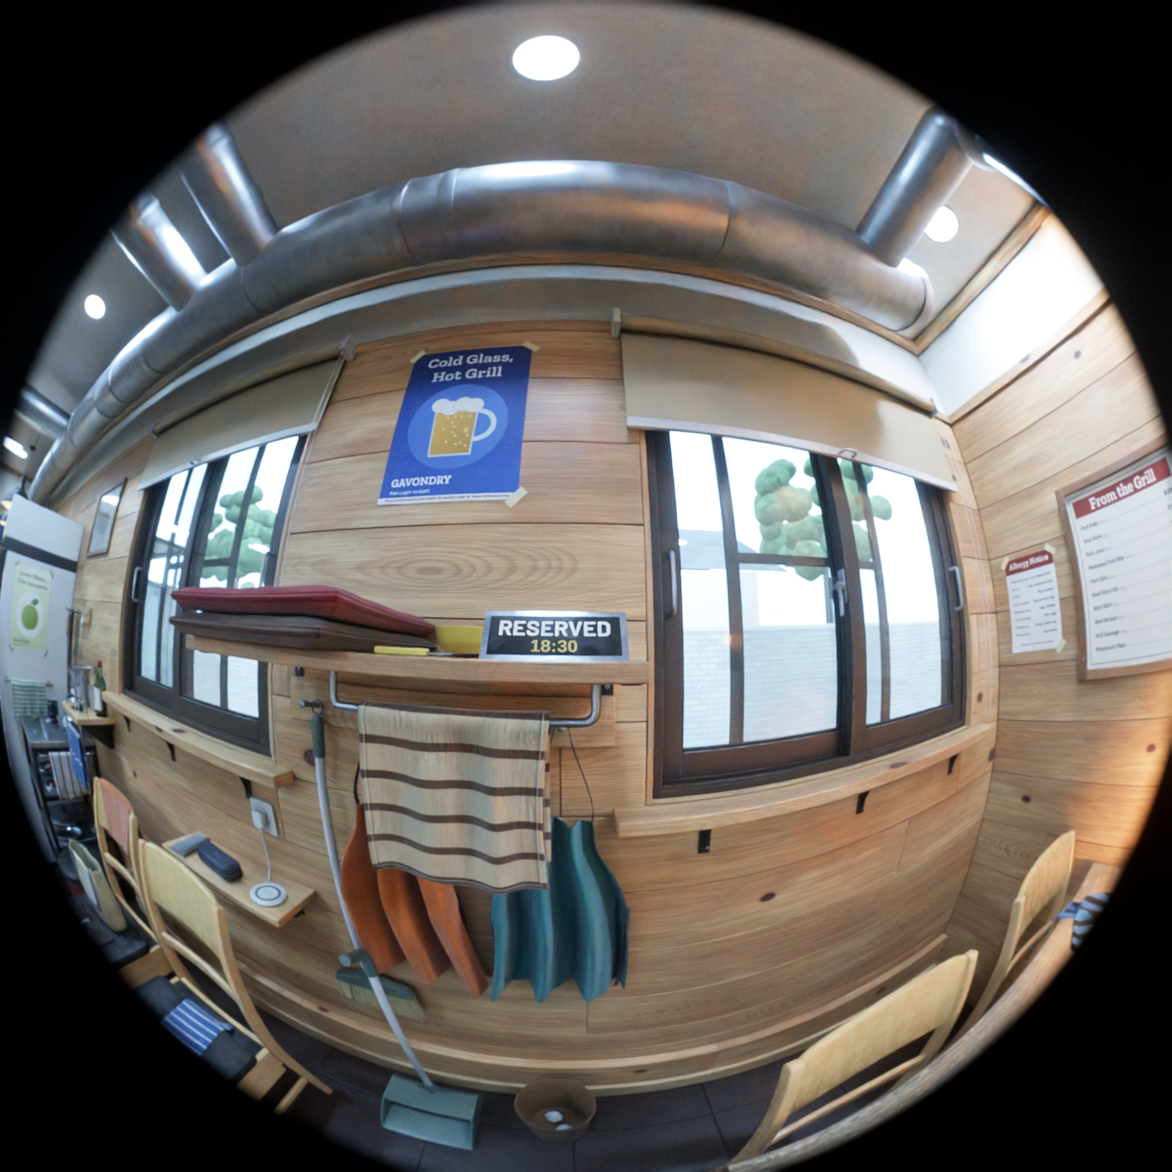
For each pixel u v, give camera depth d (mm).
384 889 464
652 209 472
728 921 559
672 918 561
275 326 787
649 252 607
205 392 736
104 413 428
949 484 745
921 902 547
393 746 337
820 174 380
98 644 542
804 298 837
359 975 446
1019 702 572
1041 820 337
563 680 346
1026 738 510
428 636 640
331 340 765
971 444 753
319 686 593
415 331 769
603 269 837
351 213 397
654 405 720
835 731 705
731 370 754
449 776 337
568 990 513
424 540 670
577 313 792
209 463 713
